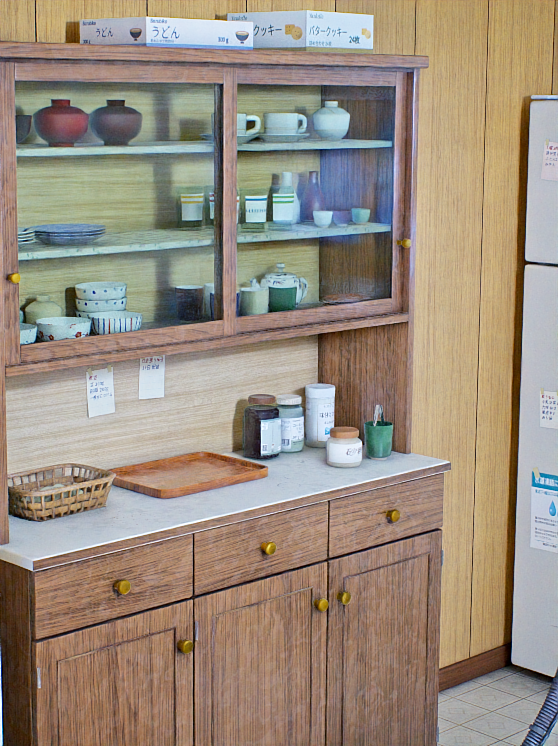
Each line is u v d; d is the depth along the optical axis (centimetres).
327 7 415.0
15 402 360.8
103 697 332.9
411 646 402.1
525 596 489.3
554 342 470.3
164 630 342.0
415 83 392.7
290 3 405.7
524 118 478.6
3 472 321.6
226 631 355.6
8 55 307.2
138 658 338.3
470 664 493.1
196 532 345.5
